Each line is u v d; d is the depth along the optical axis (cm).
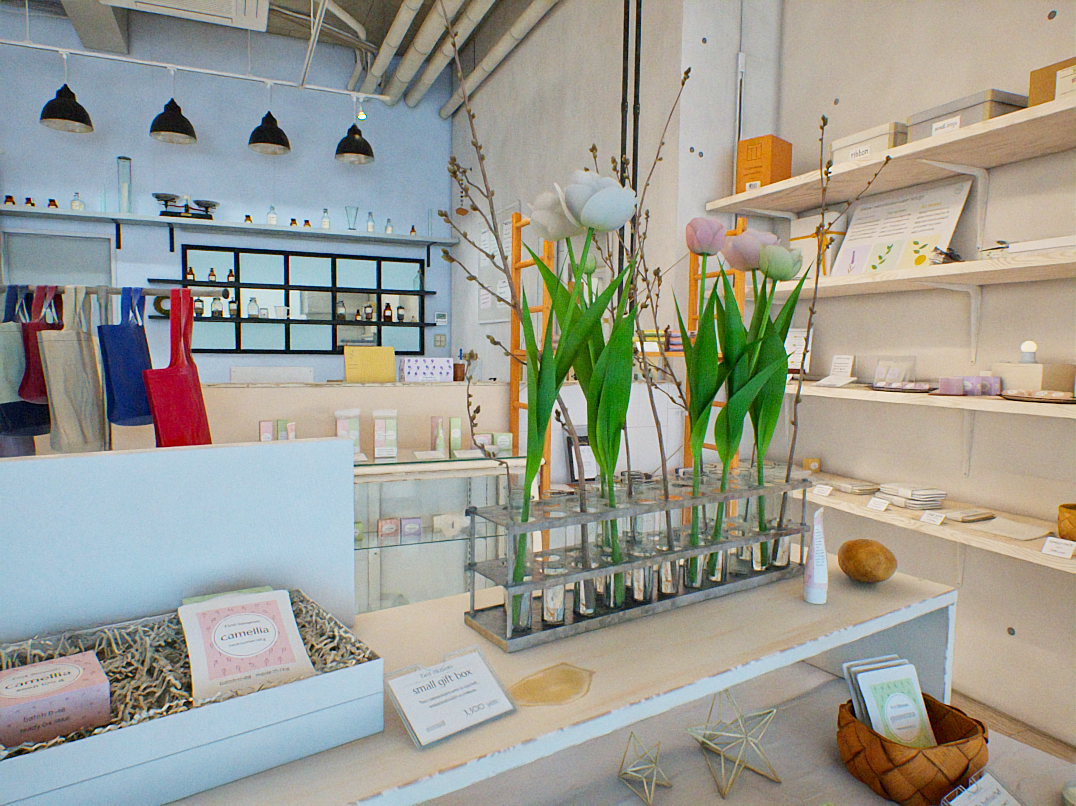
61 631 68.2
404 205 651.8
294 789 54.3
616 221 76.6
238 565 77.4
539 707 67.2
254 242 604.8
